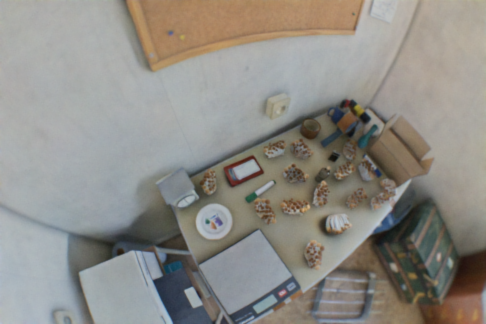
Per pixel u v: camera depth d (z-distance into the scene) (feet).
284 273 1.551
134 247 2.761
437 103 2.081
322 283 3.283
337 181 2.162
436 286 1.550
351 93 2.922
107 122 1.130
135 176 1.797
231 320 1.386
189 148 1.938
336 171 2.065
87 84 0.817
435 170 2.650
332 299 3.147
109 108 1.057
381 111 3.764
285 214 1.983
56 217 1.425
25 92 0.503
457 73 1.271
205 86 1.396
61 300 0.962
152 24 0.748
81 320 1.031
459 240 1.900
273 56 1.453
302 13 1.095
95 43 0.658
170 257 3.896
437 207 2.728
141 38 0.770
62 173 1.140
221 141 2.146
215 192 2.159
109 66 0.830
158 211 2.747
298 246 1.781
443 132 2.168
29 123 0.648
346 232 1.807
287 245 1.796
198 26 0.902
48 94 0.652
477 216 1.359
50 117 0.763
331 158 2.285
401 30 1.822
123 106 1.119
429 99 2.251
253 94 1.761
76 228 1.823
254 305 1.405
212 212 2.011
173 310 1.417
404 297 2.483
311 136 2.474
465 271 1.217
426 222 2.374
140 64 0.952
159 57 0.951
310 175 2.228
